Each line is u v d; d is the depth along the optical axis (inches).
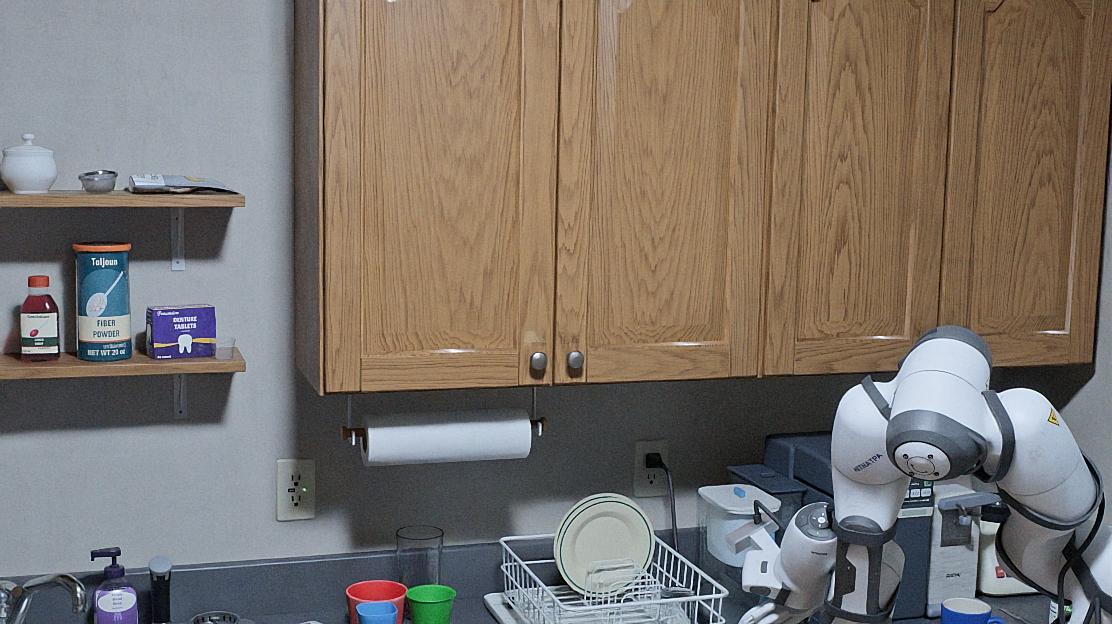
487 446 92.98
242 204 88.55
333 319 85.41
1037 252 100.89
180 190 88.67
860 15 93.80
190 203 87.53
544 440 104.41
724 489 97.75
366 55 84.18
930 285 98.36
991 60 97.69
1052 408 66.63
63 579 85.48
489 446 93.02
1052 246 101.23
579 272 89.99
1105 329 104.45
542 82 87.48
